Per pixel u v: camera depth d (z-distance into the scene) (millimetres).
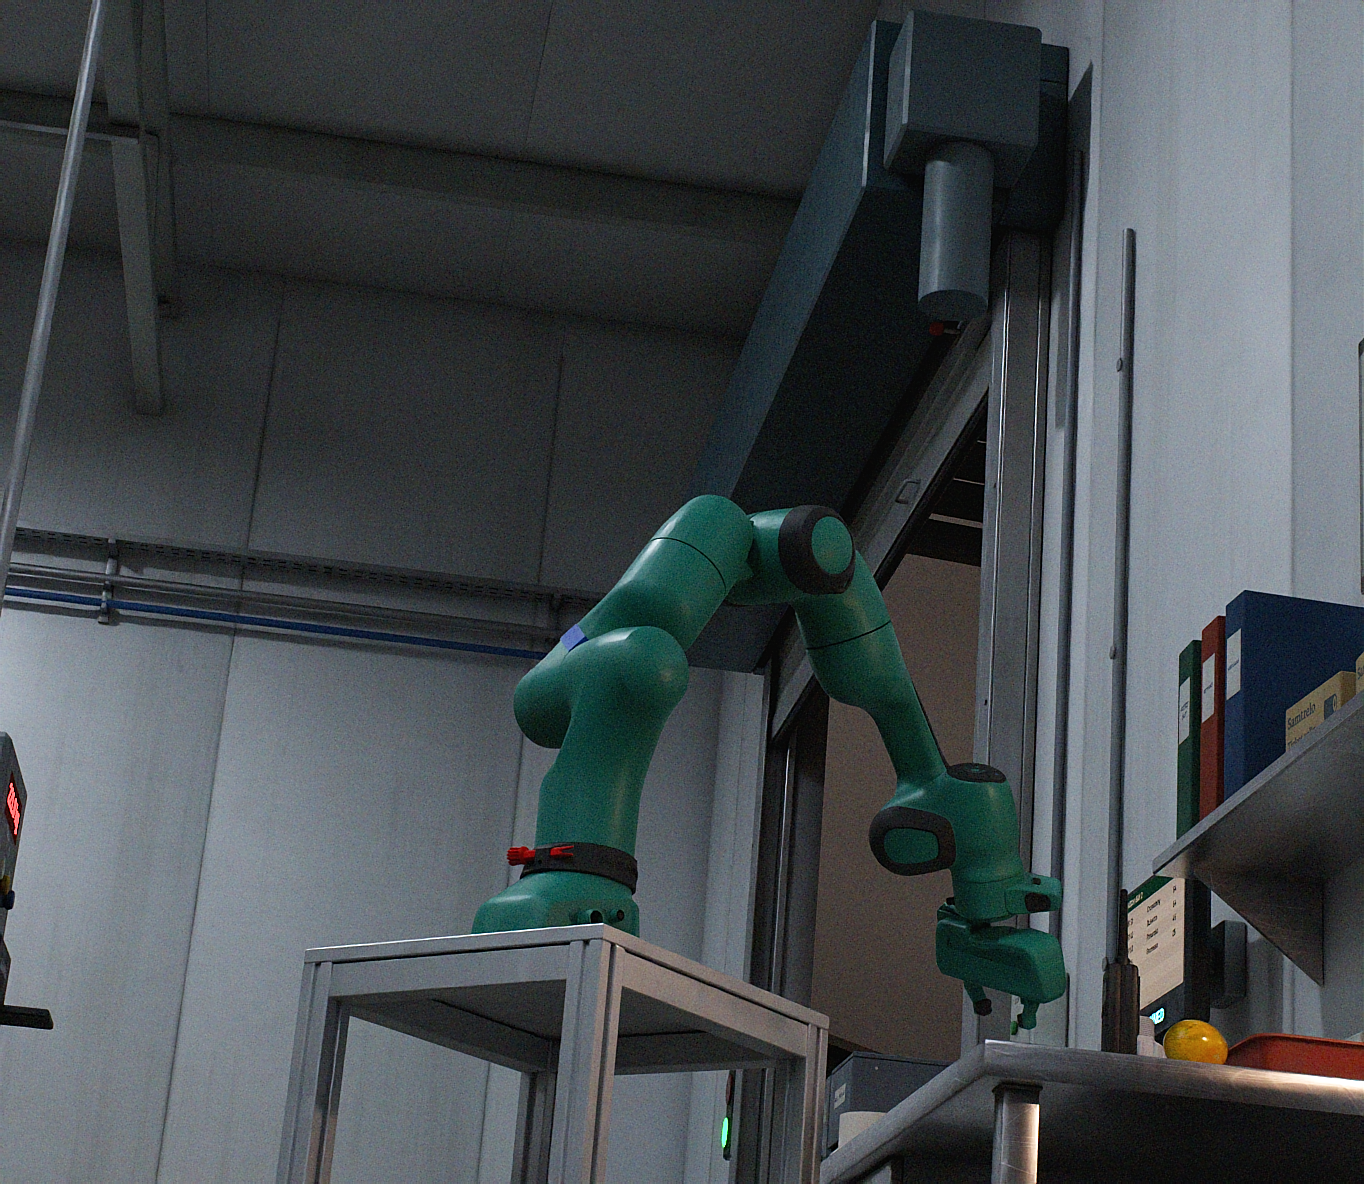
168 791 10615
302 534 11044
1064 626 5649
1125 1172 3381
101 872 10473
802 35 9393
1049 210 6161
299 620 10921
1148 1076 2911
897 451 7434
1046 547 5947
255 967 10434
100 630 10793
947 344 6930
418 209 10786
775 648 9233
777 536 3217
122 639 10793
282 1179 2822
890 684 3341
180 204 10905
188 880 10510
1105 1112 3025
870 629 3313
